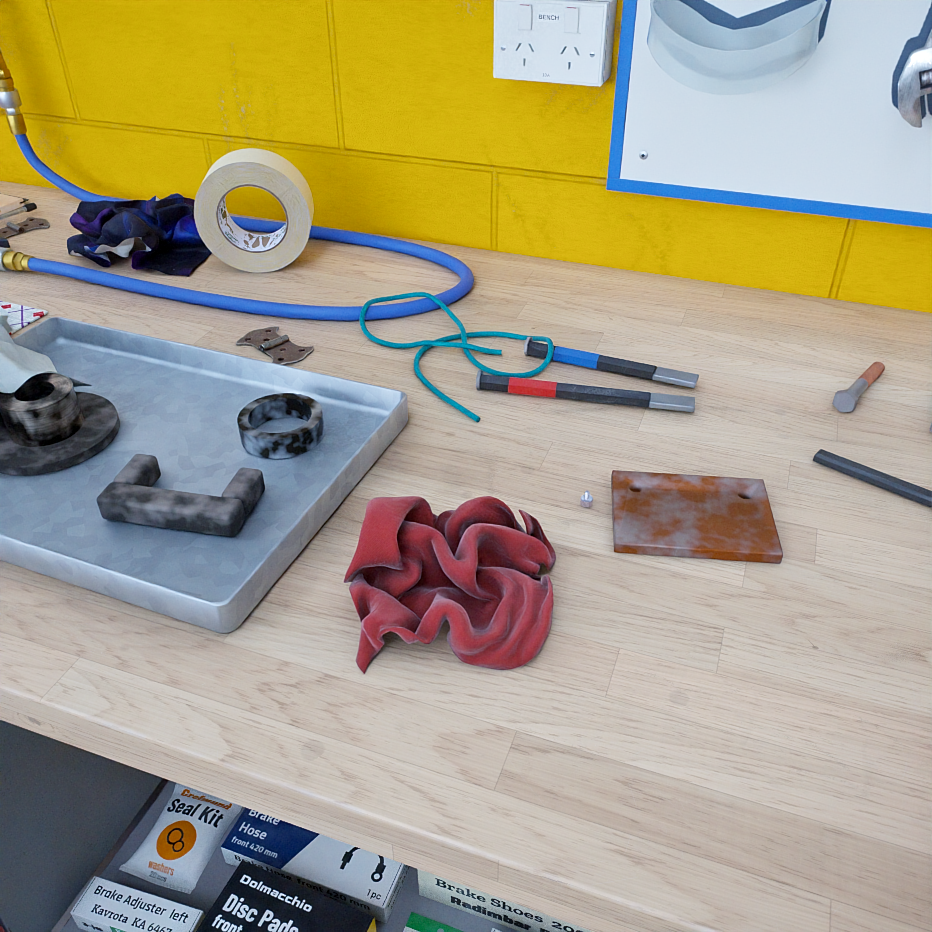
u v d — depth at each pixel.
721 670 0.556
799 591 0.612
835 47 0.830
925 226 0.889
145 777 1.243
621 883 0.445
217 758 0.505
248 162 0.963
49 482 0.710
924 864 0.453
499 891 0.473
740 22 0.845
